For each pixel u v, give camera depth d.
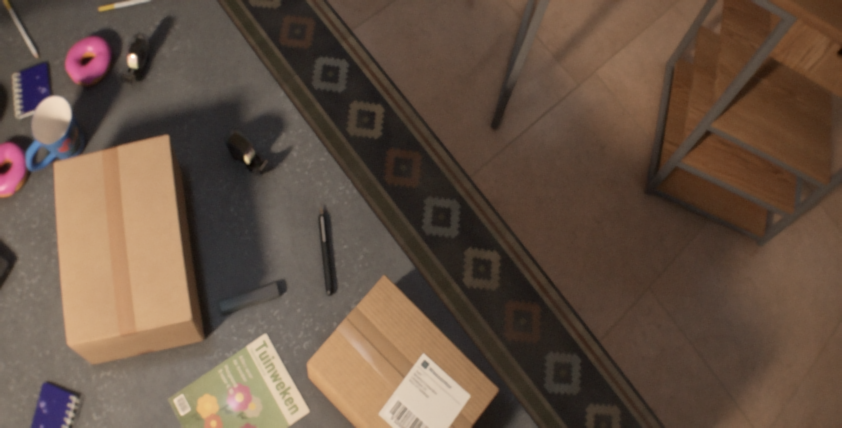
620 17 2.642
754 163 2.207
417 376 1.199
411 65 2.438
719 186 2.381
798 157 1.977
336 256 1.364
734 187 2.190
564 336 2.189
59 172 1.188
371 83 2.387
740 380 2.223
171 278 1.161
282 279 1.334
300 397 1.265
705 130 2.011
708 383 2.205
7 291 1.240
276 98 1.457
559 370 2.151
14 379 1.188
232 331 1.288
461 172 2.324
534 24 1.913
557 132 2.430
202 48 1.473
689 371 2.211
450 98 2.416
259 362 1.275
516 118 2.426
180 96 1.429
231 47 1.482
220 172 1.387
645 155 2.452
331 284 1.333
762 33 2.117
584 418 2.111
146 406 1.218
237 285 1.318
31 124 1.247
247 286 1.320
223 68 1.463
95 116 1.388
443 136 2.364
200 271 1.316
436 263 2.211
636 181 2.412
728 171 2.180
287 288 1.330
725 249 2.376
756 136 1.975
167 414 1.219
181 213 1.261
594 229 2.329
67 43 1.434
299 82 2.353
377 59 2.428
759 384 2.227
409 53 2.453
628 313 2.249
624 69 2.561
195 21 1.492
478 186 2.322
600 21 2.620
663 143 2.419
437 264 2.211
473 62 2.476
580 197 2.361
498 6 2.573
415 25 2.495
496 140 2.387
